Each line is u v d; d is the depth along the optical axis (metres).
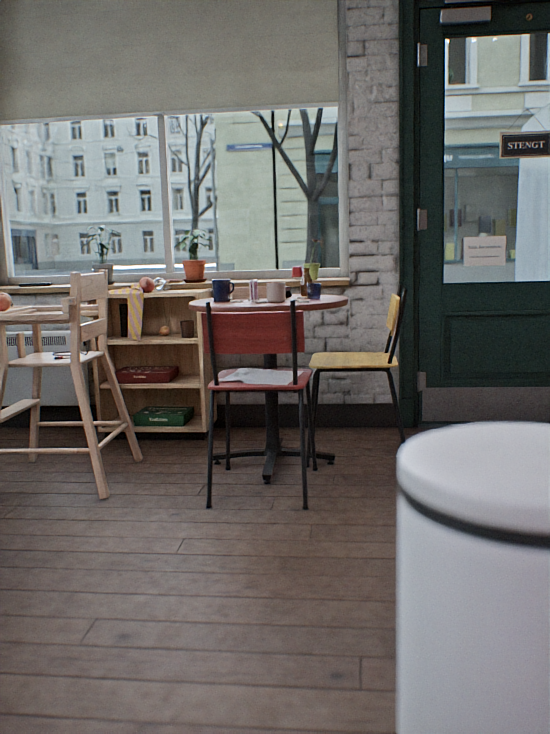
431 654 0.809
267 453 3.024
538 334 3.490
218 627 1.732
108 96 3.753
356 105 3.393
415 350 3.561
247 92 3.669
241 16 3.608
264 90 3.658
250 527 2.362
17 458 3.257
